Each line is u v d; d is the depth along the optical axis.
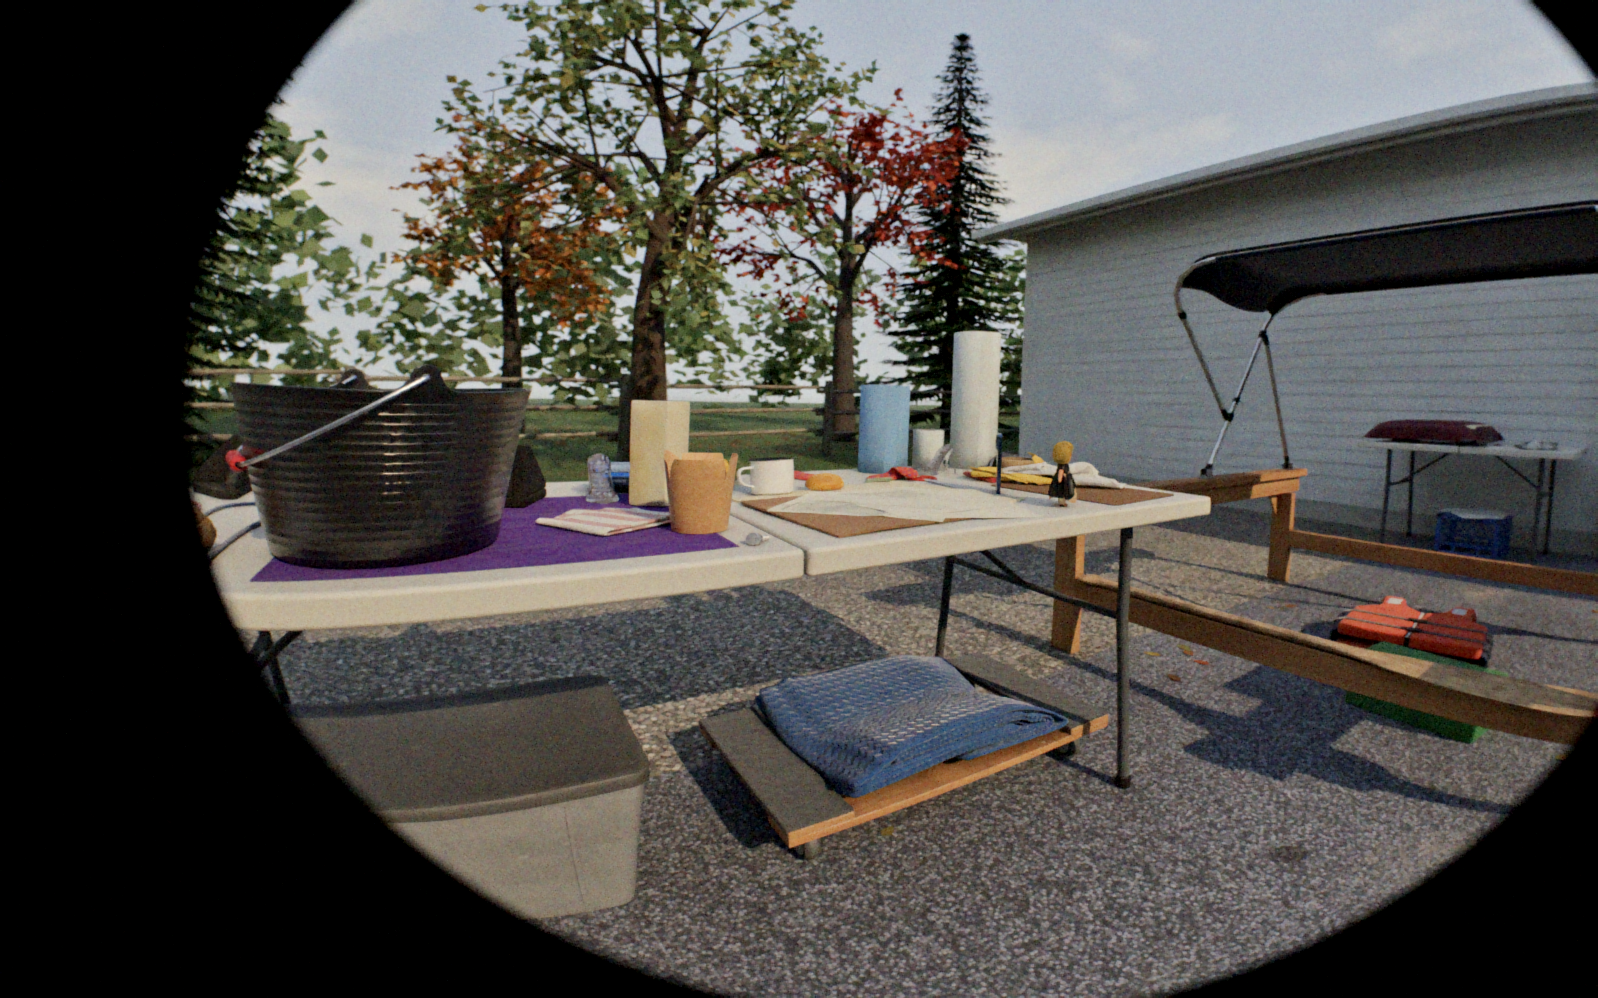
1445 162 3.839
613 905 0.841
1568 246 1.684
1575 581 1.988
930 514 1.022
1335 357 4.446
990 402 1.755
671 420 1.065
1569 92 2.820
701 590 0.726
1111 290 6.066
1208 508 1.331
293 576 0.541
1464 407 3.776
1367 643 2.005
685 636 2.084
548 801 0.772
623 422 7.064
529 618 2.141
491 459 0.694
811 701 1.328
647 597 0.691
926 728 1.173
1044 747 1.281
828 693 1.367
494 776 0.791
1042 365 6.759
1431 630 1.920
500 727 0.931
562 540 0.789
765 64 5.854
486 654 1.802
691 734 1.449
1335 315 4.450
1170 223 5.563
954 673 1.548
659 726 1.475
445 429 0.627
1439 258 1.976
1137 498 1.280
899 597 2.600
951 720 1.203
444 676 1.619
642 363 6.230
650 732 1.443
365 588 0.541
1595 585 1.929
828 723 1.261
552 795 0.776
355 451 0.569
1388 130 3.669
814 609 2.420
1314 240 1.951
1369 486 4.230
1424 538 3.812
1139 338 5.797
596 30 4.919
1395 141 3.733
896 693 1.399
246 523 0.719
